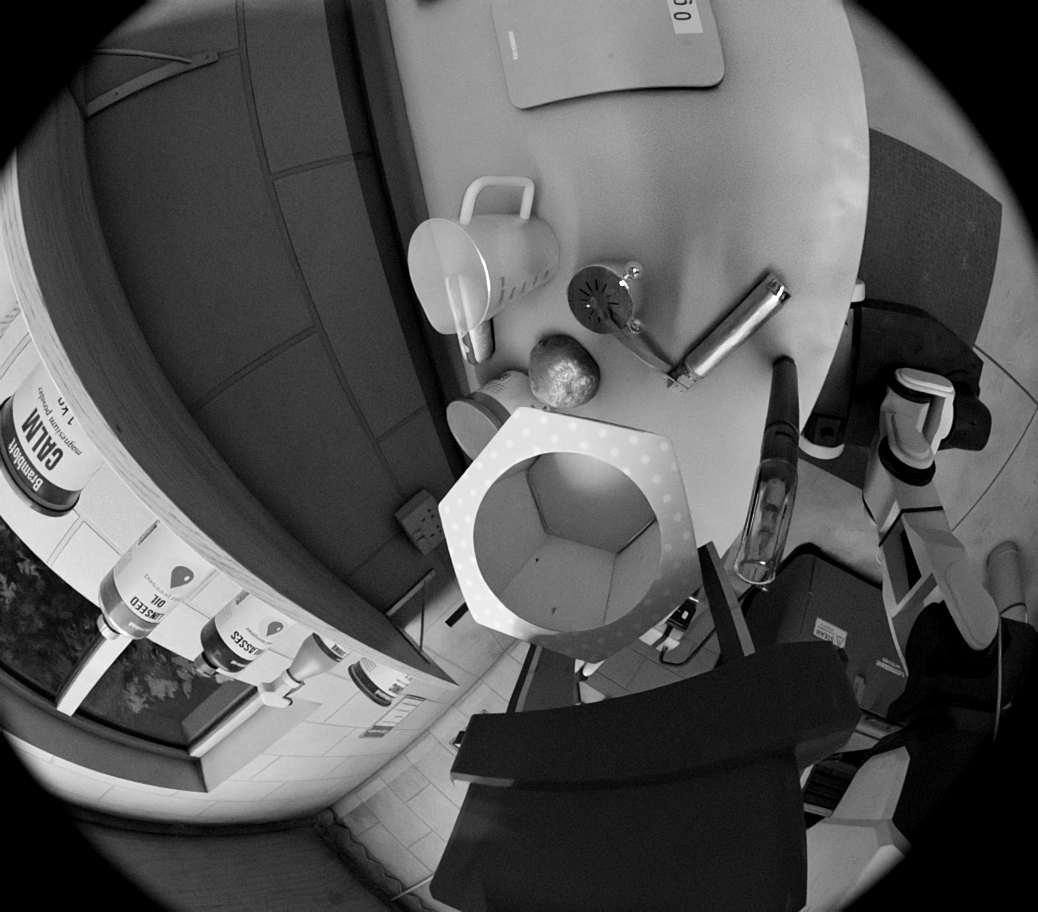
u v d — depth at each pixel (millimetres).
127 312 161
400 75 237
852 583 818
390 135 296
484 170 305
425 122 288
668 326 299
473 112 248
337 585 503
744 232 185
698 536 442
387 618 709
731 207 178
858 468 750
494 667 1604
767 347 232
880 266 389
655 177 204
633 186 224
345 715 746
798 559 1048
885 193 239
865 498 369
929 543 160
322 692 634
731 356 266
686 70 101
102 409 88
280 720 591
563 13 99
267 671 480
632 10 72
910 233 240
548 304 389
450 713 1415
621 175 223
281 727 574
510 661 1621
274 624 312
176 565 198
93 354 87
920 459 234
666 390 348
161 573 185
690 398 331
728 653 59
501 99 220
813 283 165
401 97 265
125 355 140
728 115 120
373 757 1023
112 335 120
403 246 409
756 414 278
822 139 78
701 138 151
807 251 153
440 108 261
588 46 122
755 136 119
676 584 89
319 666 408
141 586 167
